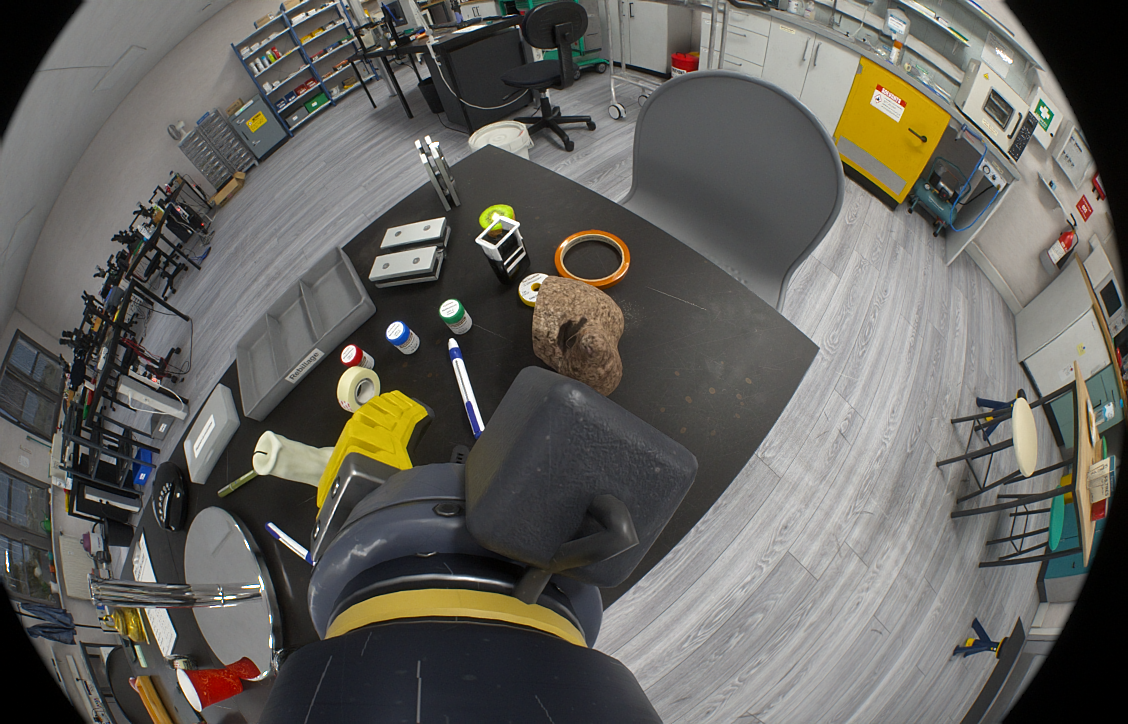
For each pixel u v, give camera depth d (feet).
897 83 2.050
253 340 1.493
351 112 9.724
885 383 2.957
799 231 1.767
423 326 1.347
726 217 2.183
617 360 0.929
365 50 6.077
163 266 9.345
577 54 6.718
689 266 1.269
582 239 1.388
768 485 2.885
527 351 1.223
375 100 9.697
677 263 1.283
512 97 6.232
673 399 1.067
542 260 1.388
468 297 1.369
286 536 1.018
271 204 7.521
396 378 1.266
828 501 2.637
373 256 1.601
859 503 2.510
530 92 6.393
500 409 0.166
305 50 8.536
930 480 2.253
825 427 2.972
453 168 1.826
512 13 7.874
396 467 0.215
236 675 0.698
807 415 3.079
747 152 1.740
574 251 1.383
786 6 2.924
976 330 2.692
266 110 8.602
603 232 1.366
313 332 1.449
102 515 2.881
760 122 1.532
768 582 2.455
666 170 2.248
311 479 0.964
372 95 10.248
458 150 6.224
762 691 1.860
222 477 1.211
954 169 2.591
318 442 1.205
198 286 6.853
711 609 2.477
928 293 3.238
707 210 2.262
